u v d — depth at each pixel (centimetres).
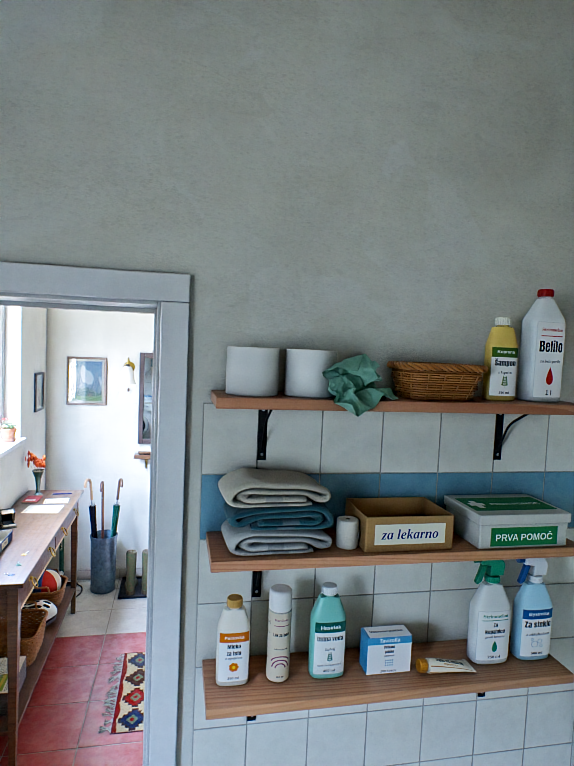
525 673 118.4
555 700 139.0
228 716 103.1
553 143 127.3
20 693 255.0
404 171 120.2
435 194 122.2
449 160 122.2
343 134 116.8
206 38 109.5
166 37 107.9
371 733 128.8
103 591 396.8
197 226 111.9
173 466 112.9
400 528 109.2
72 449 410.6
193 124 110.2
